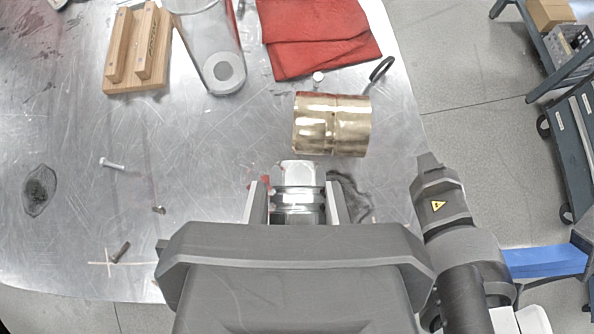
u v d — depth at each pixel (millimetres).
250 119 518
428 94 1567
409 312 99
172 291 122
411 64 1622
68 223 424
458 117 1533
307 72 549
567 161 1261
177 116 511
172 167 480
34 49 539
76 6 584
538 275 233
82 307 1048
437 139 1485
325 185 203
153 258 425
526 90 1623
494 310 195
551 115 1358
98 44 551
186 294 101
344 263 120
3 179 429
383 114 536
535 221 1354
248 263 118
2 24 560
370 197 486
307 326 93
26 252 387
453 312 184
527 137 1519
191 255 117
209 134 505
